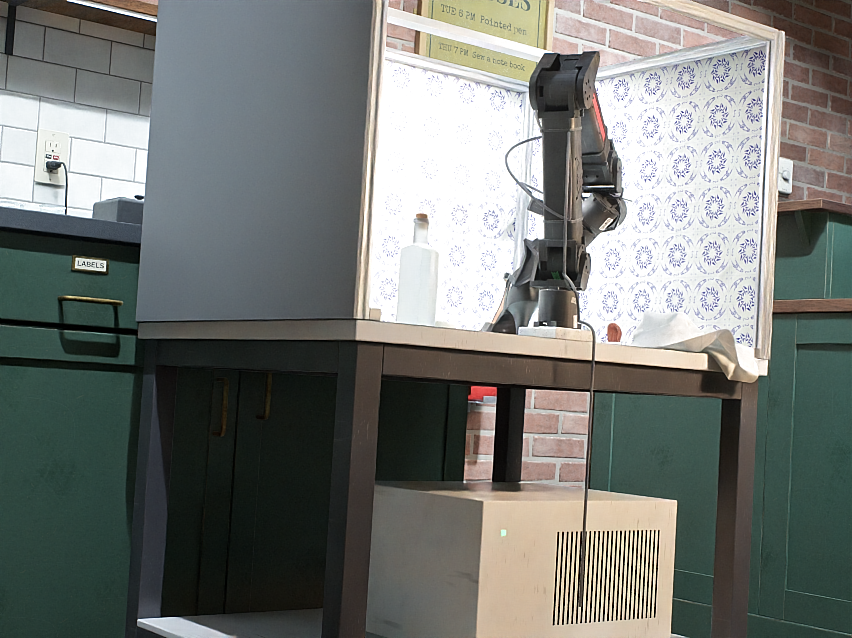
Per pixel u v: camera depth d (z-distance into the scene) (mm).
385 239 2611
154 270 2249
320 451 2643
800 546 3308
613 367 2085
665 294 2494
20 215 2259
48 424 2308
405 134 2643
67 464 2328
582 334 2048
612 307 2599
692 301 2442
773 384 3402
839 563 3216
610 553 2197
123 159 3005
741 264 2360
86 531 2348
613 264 2607
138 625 2226
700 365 2193
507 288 2326
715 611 2277
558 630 2125
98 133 2970
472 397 3532
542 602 2105
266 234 1970
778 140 2320
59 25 2917
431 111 2683
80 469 2342
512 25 3738
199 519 2481
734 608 2255
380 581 2222
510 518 2066
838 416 3251
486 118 2770
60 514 2320
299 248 1896
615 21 3996
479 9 3666
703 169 2446
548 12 3804
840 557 3215
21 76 2865
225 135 2093
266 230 1971
